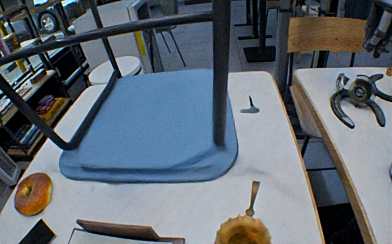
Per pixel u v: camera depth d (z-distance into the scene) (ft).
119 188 1.184
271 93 1.709
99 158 1.332
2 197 3.972
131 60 3.819
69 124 1.737
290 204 0.987
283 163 1.183
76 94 7.281
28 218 1.044
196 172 1.171
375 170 1.027
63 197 1.158
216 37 0.709
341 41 2.978
